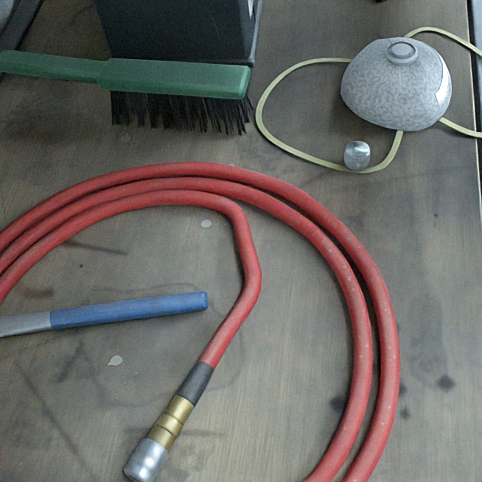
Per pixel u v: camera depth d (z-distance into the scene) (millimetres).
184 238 646
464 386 527
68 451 532
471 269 590
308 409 531
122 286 621
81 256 647
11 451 538
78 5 899
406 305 576
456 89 724
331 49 787
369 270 583
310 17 827
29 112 781
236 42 757
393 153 674
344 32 803
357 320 556
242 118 735
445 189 645
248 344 571
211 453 518
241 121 712
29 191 706
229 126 713
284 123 723
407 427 513
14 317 597
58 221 662
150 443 503
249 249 611
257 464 509
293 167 684
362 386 521
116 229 662
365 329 550
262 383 548
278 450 514
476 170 655
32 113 779
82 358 581
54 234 648
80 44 848
